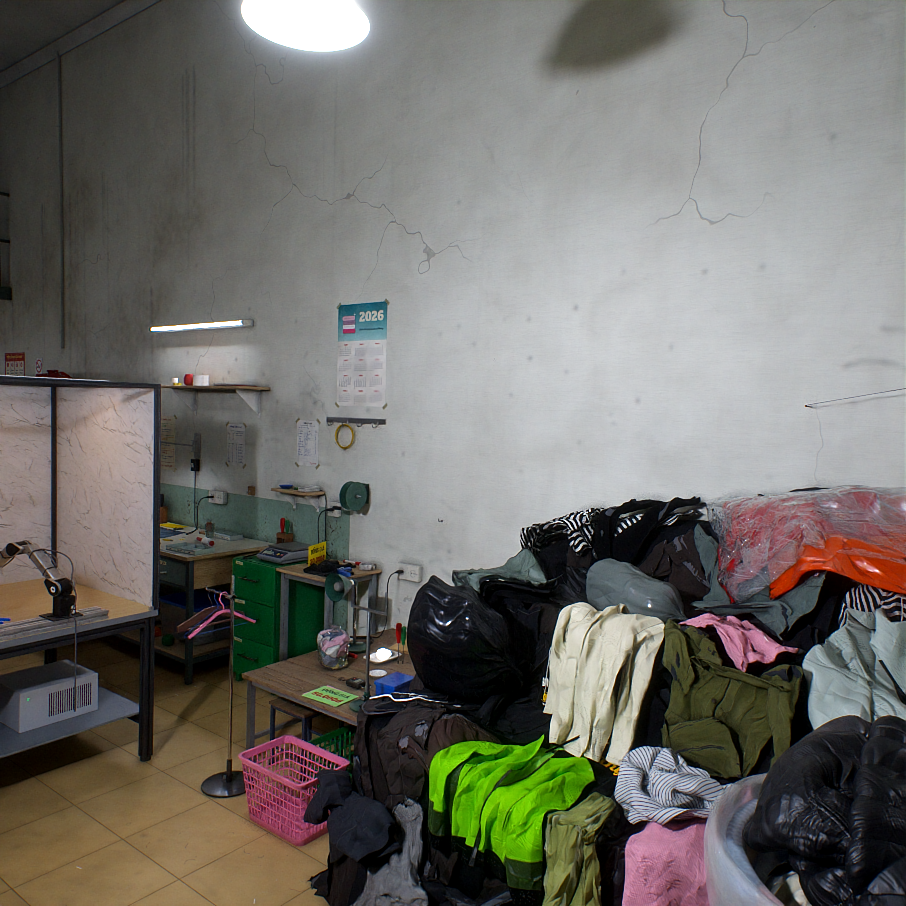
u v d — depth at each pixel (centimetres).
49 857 295.3
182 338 583.2
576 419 372.8
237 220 536.4
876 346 292.0
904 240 285.6
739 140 321.4
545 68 378.5
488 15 398.9
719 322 328.3
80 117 668.7
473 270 409.4
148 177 605.4
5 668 497.4
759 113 316.3
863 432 295.4
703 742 234.2
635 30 348.9
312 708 340.7
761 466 319.2
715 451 330.9
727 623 262.3
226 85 539.2
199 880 282.6
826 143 301.0
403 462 445.0
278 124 505.8
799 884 142.3
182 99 573.0
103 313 655.9
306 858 297.3
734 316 324.4
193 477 579.5
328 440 484.7
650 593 285.3
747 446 322.5
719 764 231.1
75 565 421.2
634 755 234.8
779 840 135.7
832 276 300.7
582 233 368.1
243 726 415.8
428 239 428.4
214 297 556.1
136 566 383.1
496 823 225.1
